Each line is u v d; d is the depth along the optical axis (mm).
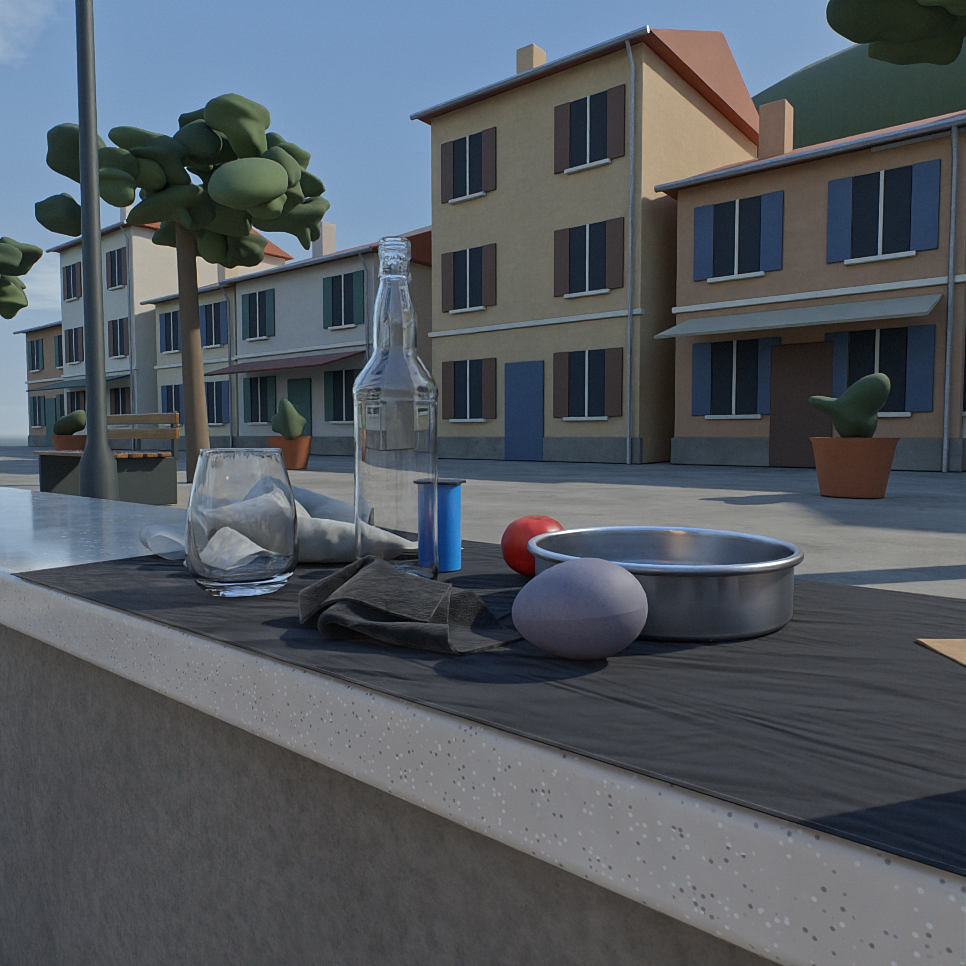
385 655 439
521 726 333
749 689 380
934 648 447
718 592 459
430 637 437
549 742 316
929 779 282
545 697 369
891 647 454
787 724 335
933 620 519
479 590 620
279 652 445
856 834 243
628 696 371
